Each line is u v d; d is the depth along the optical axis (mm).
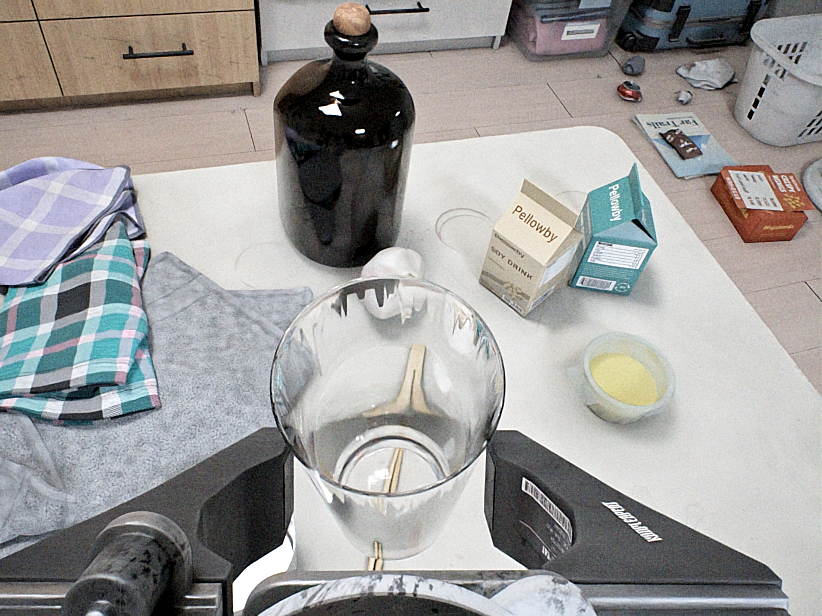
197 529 132
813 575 469
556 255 537
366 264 551
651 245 560
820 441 540
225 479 156
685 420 538
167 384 465
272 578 96
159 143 1750
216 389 469
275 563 430
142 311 493
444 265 613
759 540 481
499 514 175
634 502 148
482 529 462
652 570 121
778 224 1732
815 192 1898
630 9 2296
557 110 2055
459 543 454
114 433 441
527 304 569
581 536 133
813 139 2094
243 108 1882
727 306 622
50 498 391
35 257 540
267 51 2010
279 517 174
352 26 455
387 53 2142
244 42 1765
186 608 111
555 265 551
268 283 576
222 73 1813
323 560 437
